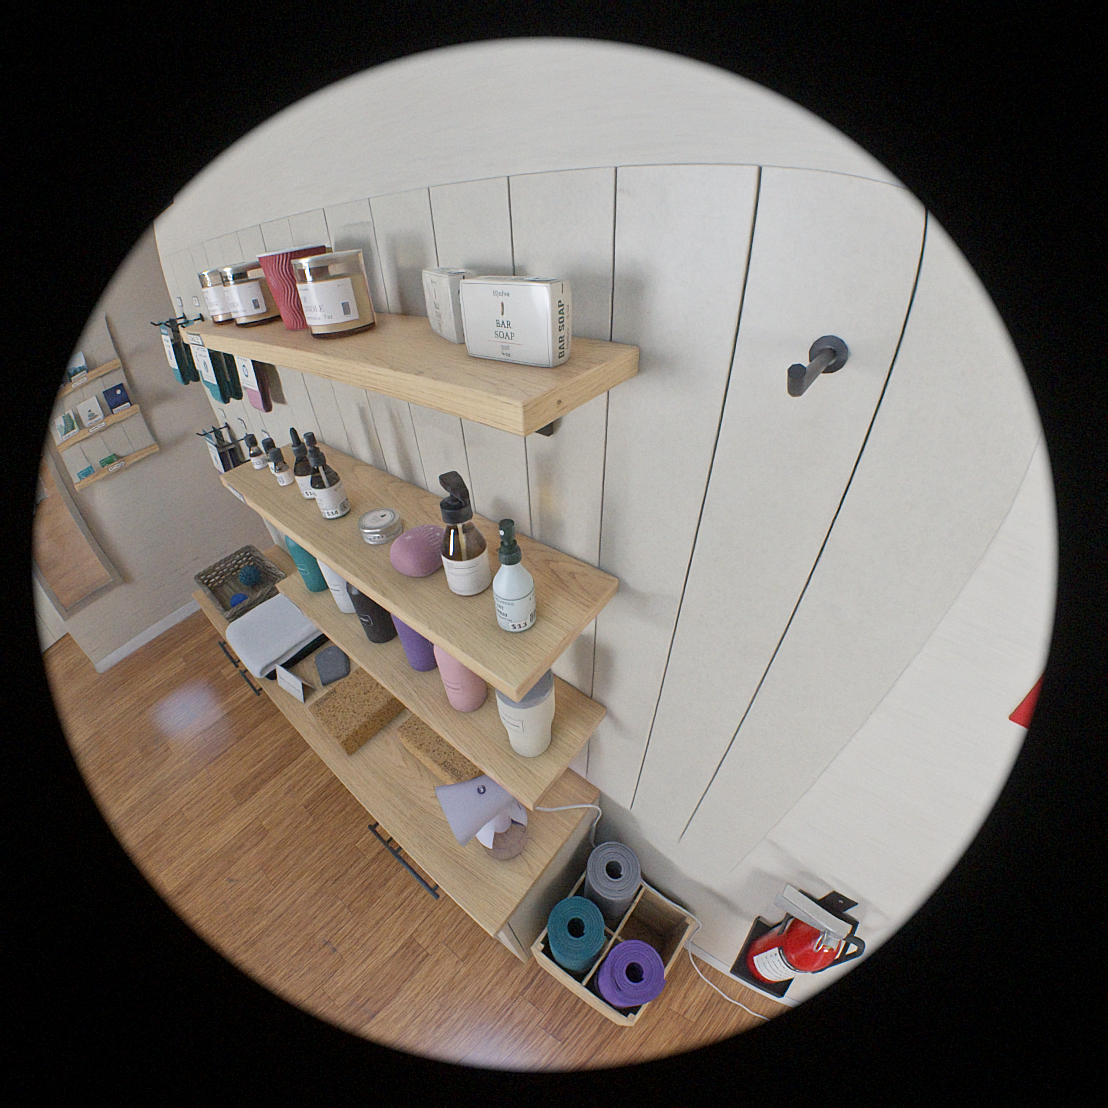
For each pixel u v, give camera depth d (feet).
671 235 1.066
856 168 0.780
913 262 0.781
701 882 3.148
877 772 1.596
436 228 1.500
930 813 1.510
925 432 0.938
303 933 4.367
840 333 0.954
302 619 4.308
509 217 1.313
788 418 1.134
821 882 2.200
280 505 2.428
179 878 4.656
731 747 1.988
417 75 1.240
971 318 0.756
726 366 1.164
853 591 1.255
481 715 2.478
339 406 2.631
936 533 1.027
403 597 1.823
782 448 1.186
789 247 0.924
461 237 1.459
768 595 1.458
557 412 1.077
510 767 2.242
